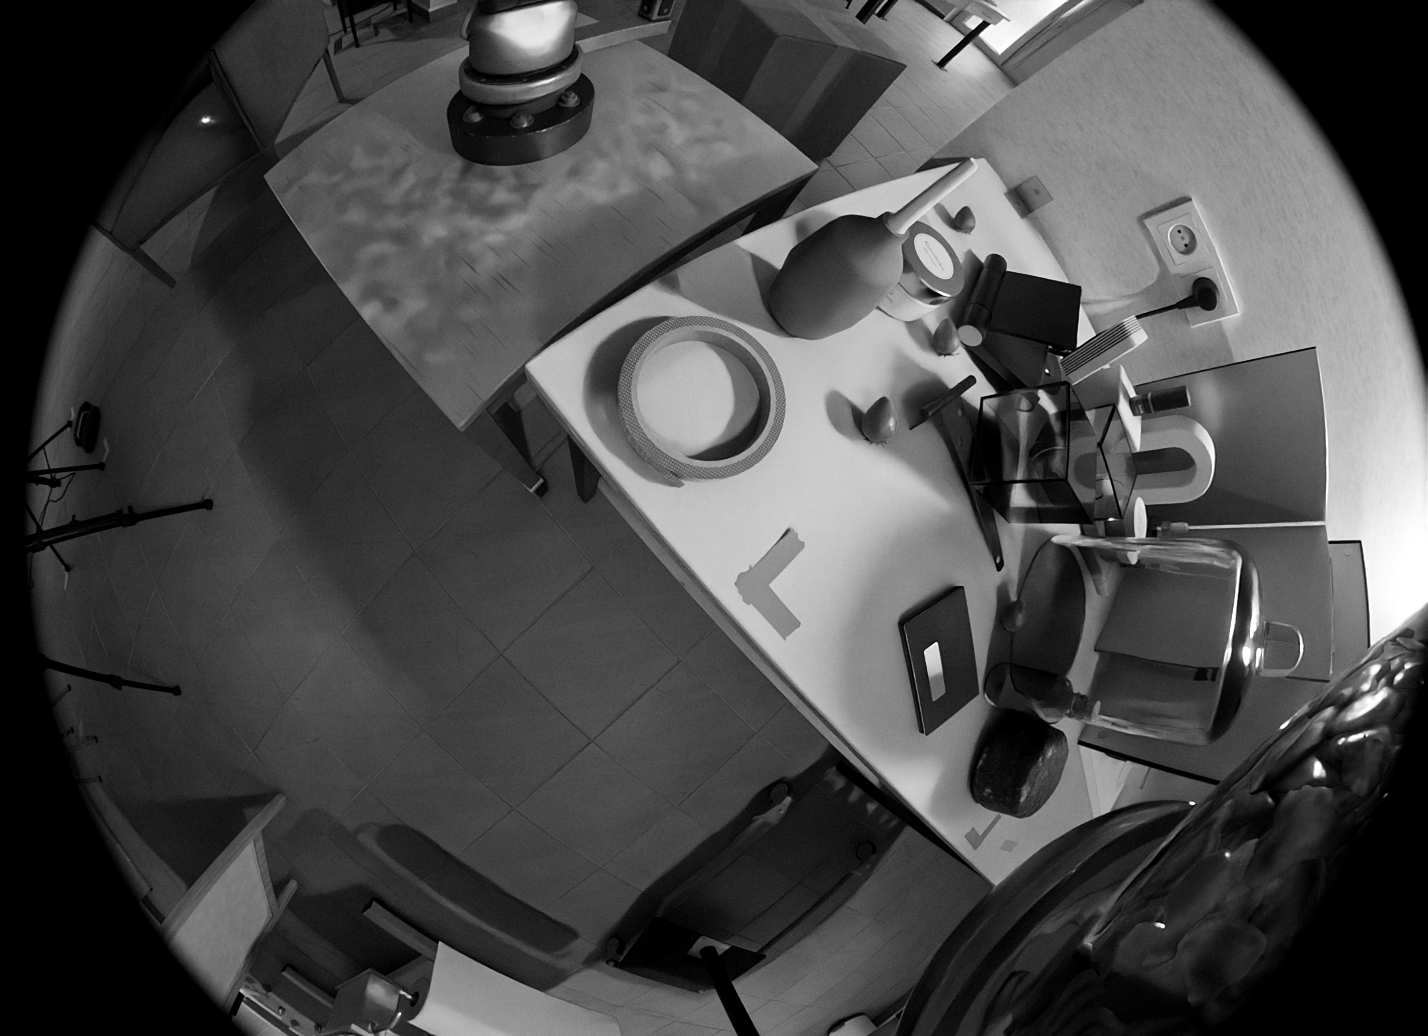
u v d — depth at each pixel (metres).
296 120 0.488
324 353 0.686
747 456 0.220
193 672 0.472
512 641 0.856
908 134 1.408
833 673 0.250
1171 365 0.354
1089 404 0.335
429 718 0.769
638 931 0.894
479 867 0.764
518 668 0.855
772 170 0.417
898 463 0.272
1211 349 0.284
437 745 0.770
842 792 1.134
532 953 0.770
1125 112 0.179
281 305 0.615
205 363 0.507
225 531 0.566
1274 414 0.192
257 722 0.564
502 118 0.265
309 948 0.427
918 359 0.284
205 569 0.528
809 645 0.245
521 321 0.324
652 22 0.275
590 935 0.843
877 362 0.269
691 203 0.380
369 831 0.661
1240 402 0.230
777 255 0.247
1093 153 0.255
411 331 0.288
